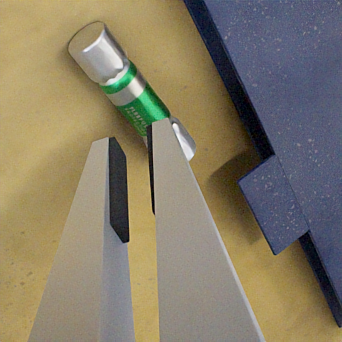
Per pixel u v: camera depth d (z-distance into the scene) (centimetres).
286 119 22.3
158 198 16.6
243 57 20.5
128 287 17.0
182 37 21.2
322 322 30.6
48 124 20.5
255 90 21.3
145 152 22.4
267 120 22.0
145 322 25.7
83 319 14.6
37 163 20.9
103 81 19.4
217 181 24.3
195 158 23.4
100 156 18.7
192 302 13.9
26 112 20.0
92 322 14.4
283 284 28.2
